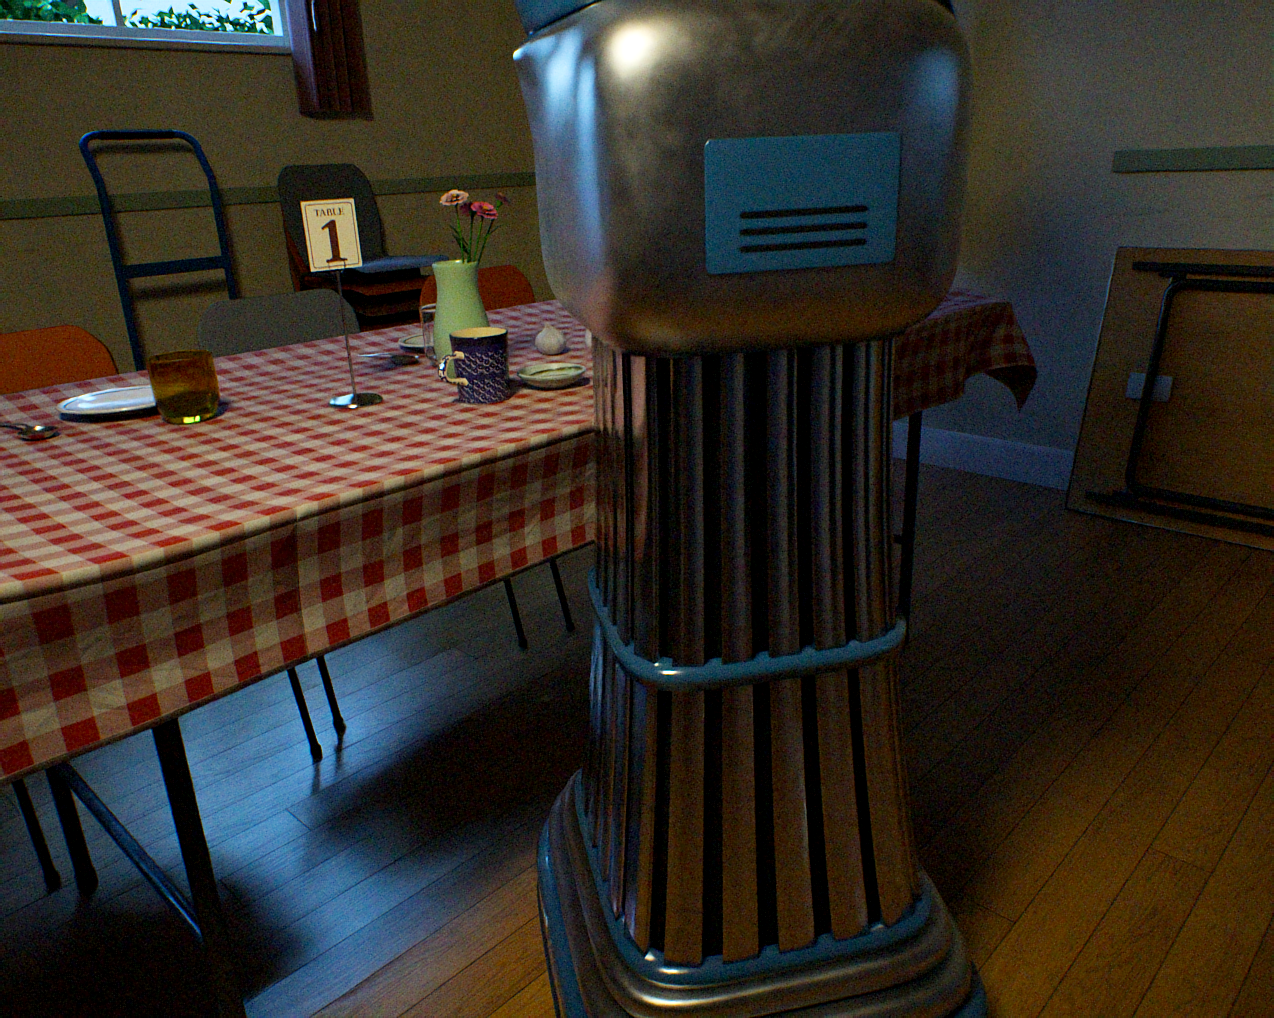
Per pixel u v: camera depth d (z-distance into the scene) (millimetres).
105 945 1369
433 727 1864
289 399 1346
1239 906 1346
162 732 927
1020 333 1873
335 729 1873
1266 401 2460
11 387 1746
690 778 950
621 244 767
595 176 760
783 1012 993
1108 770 1647
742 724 943
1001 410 3063
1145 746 1707
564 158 796
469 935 1356
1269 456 2462
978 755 1703
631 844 1000
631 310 789
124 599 772
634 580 931
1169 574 2371
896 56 751
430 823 1592
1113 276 2693
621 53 724
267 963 1324
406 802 1647
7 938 1390
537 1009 1233
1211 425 2547
